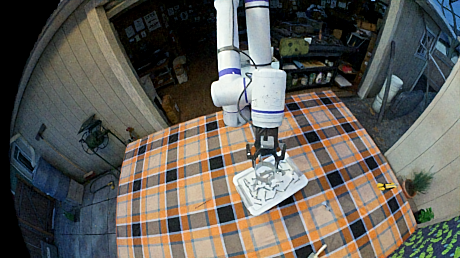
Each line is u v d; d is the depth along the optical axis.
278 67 1.689
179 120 2.164
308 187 0.744
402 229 0.562
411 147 0.944
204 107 2.302
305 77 2.397
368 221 0.622
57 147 0.754
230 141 0.913
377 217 0.625
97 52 0.534
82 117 0.858
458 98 0.372
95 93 0.804
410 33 1.120
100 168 1.590
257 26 0.534
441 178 0.648
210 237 0.623
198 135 0.951
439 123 0.604
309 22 2.685
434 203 0.716
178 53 3.073
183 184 0.768
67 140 0.854
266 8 0.478
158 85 2.620
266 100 0.387
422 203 0.859
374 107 2.180
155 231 0.619
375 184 0.725
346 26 3.046
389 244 0.535
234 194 0.738
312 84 2.333
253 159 0.511
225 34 0.430
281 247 0.596
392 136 1.894
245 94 0.485
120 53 0.744
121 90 0.980
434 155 0.706
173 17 3.122
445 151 0.591
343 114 1.021
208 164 0.832
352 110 2.185
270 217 0.673
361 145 0.870
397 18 0.922
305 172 0.789
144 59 2.208
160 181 0.778
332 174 0.775
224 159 0.847
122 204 0.684
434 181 0.723
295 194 0.728
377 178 0.743
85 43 0.372
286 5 3.899
